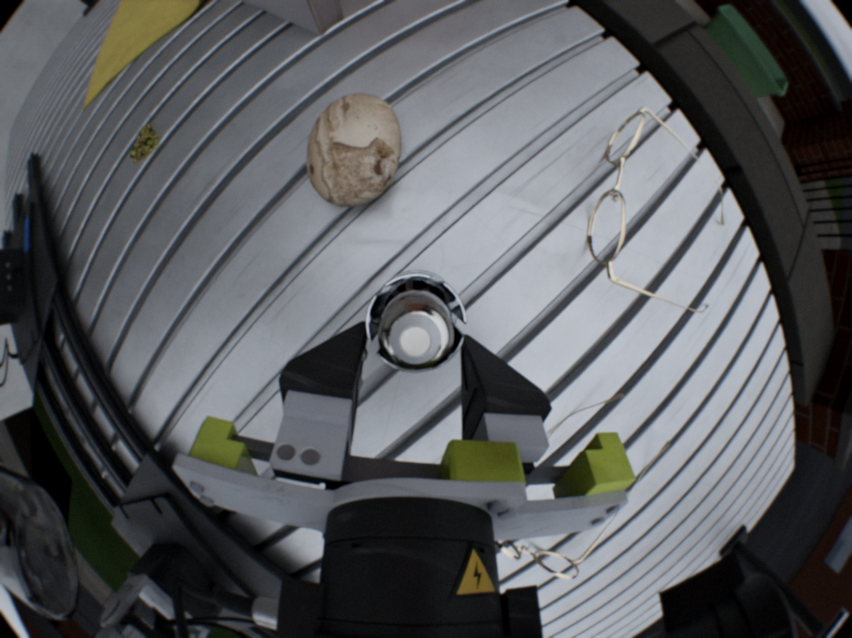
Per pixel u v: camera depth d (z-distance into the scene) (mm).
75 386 218
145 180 198
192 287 211
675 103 354
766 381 243
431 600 59
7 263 128
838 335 332
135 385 219
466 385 149
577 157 207
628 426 233
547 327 221
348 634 51
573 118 215
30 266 165
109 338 213
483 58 196
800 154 745
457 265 215
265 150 201
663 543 256
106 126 185
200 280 211
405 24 190
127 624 78
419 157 217
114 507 198
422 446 229
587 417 230
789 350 390
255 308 224
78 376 216
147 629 90
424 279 210
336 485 97
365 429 226
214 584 202
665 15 268
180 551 194
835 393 283
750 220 355
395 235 212
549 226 225
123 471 221
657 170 209
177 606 55
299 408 104
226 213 206
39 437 1026
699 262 219
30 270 165
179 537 201
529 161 207
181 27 174
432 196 209
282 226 209
